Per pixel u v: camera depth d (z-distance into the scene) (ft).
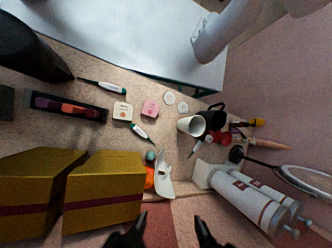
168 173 1.279
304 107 1.545
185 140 1.443
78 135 0.931
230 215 1.124
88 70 0.884
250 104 2.268
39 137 0.828
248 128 2.044
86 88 0.899
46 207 0.535
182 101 1.309
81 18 1.004
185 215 0.989
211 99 3.449
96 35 1.071
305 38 1.668
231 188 1.094
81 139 0.945
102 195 0.618
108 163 0.766
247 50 2.568
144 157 1.230
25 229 0.516
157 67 1.380
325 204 1.252
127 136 1.109
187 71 1.576
